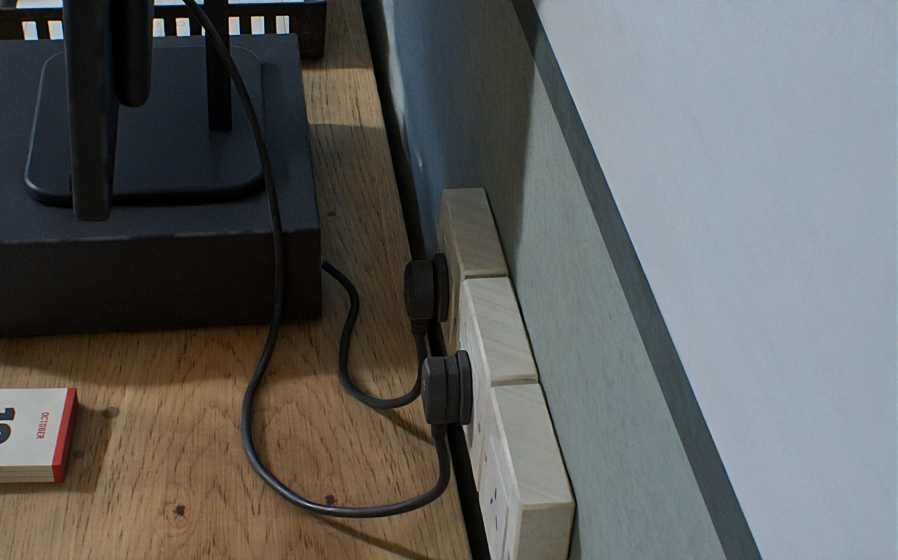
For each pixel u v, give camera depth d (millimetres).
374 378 1019
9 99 1127
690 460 481
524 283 755
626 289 552
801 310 378
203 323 1045
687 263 475
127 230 994
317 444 963
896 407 325
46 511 904
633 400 549
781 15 382
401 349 1046
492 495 713
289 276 1028
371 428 978
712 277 450
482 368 733
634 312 542
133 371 1014
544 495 655
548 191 685
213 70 1050
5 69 1165
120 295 1018
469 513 994
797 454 386
